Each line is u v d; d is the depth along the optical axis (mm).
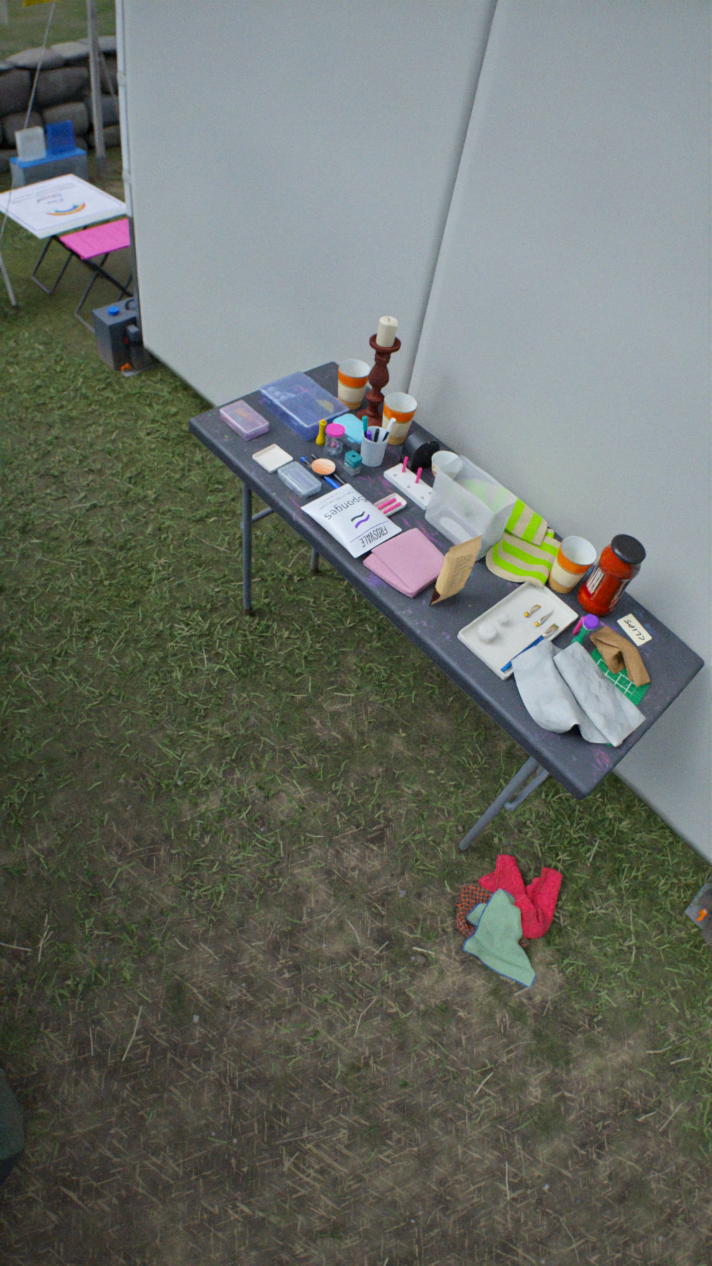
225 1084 1429
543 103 1017
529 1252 1285
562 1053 1570
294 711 2007
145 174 2005
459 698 2116
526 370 1403
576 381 1324
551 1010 1630
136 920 1610
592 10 851
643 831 1951
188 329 2346
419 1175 1369
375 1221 1297
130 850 1706
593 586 1347
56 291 3101
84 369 2758
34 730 1841
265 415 1600
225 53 1448
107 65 3892
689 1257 1292
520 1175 1390
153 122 1816
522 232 1213
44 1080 1357
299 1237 1255
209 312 2183
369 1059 1510
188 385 2573
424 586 1366
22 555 2167
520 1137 1442
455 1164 1392
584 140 1011
